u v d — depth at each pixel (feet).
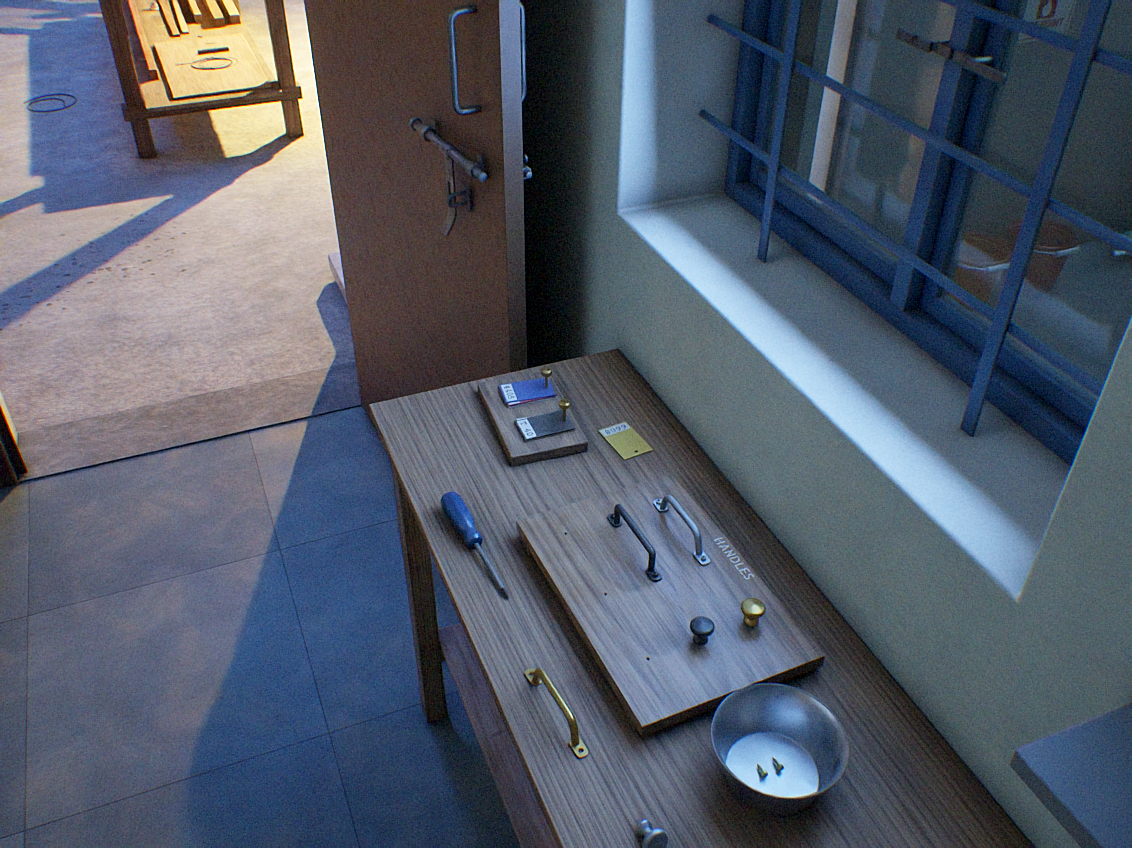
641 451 4.977
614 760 3.594
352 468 8.772
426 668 6.361
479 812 6.167
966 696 3.500
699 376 4.867
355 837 6.036
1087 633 2.908
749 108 5.161
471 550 4.436
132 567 7.818
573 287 6.208
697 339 4.797
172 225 12.499
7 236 12.257
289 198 13.123
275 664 7.069
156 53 15.376
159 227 12.455
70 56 17.742
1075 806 2.439
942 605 3.509
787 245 5.036
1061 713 3.082
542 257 6.622
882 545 3.763
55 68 17.227
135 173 13.749
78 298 11.080
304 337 10.453
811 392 4.033
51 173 13.745
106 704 6.798
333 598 7.564
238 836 6.040
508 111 5.033
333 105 7.357
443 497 4.573
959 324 4.153
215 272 11.550
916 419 3.891
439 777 6.359
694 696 3.695
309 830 6.072
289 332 10.530
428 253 6.562
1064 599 2.962
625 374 5.522
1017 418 3.856
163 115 13.929
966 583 3.361
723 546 4.316
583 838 3.357
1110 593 2.795
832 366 4.180
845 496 3.920
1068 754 2.554
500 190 5.311
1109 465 2.697
